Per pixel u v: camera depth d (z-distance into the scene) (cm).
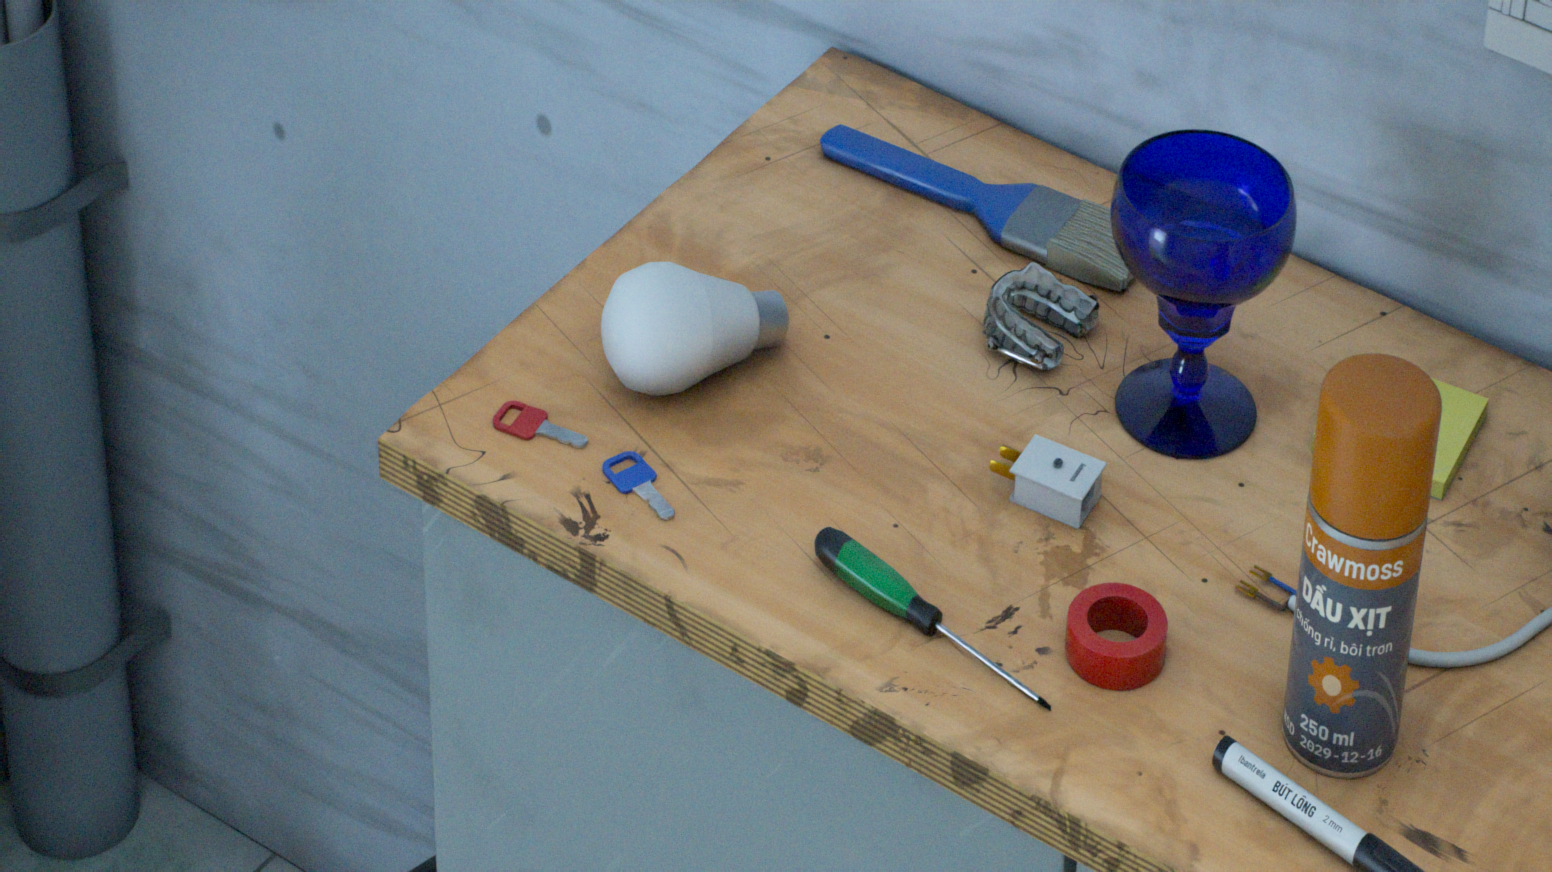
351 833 279.4
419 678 266.0
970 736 170.5
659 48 224.1
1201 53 200.1
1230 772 168.6
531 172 235.7
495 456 183.9
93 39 255.8
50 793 281.2
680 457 184.8
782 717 178.9
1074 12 204.0
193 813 289.3
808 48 216.9
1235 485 185.9
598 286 195.3
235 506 269.9
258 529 269.5
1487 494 186.5
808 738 178.4
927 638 175.5
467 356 247.3
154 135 256.5
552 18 228.5
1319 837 165.8
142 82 254.7
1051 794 167.9
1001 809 169.4
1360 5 192.7
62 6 256.2
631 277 185.4
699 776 184.6
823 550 177.6
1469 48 189.9
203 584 276.5
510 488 182.1
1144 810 167.5
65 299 260.1
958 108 210.5
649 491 182.3
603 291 195.0
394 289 248.7
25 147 252.1
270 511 267.7
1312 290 199.1
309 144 247.3
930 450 186.5
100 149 260.7
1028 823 168.7
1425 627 178.4
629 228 199.5
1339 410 160.5
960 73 210.8
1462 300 197.0
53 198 255.7
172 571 278.1
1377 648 165.8
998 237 199.9
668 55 223.9
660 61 224.6
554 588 184.8
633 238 198.8
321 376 257.4
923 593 178.0
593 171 232.3
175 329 264.8
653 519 181.0
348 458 259.7
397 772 272.6
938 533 181.5
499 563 186.5
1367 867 164.0
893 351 192.6
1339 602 164.7
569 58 229.1
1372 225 198.4
